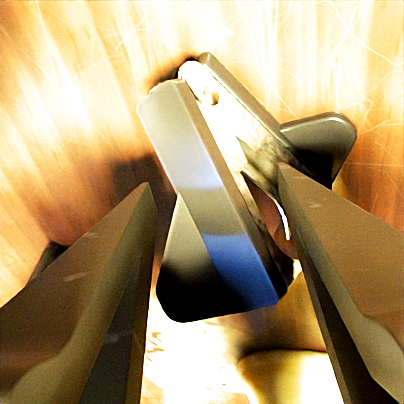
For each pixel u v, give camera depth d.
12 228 0.204
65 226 0.194
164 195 0.165
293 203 0.107
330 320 0.099
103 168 0.161
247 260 0.106
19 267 0.231
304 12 0.106
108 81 0.132
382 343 0.063
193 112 0.105
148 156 0.152
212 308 0.113
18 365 0.067
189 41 0.117
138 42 0.120
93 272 0.092
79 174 0.166
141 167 0.156
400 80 0.113
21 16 0.123
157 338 0.262
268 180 0.139
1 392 0.061
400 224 0.151
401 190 0.140
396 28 0.105
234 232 0.106
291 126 0.127
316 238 0.090
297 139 0.130
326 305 0.100
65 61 0.130
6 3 0.121
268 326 0.223
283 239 0.170
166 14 0.113
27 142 0.159
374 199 0.145
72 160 0.161
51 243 0.207
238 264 0.108
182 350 0.267
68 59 0.129
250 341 0.240
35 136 0.156
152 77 0.128
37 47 0.129
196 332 0.244
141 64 0.125
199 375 0.291
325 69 0.115
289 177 0.112
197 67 0.113
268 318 0.217
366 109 0.121
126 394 0.098
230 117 0.116
